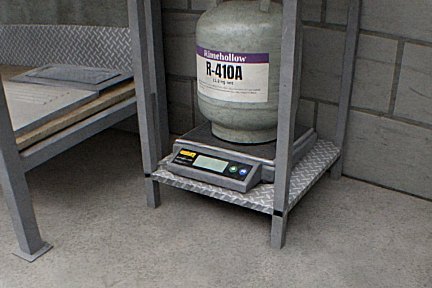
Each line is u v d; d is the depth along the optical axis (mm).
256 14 890
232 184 1016
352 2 978
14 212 966
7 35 1546
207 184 1063
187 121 1478
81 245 1065
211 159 1057
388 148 1184
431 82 1026
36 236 1025
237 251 1037
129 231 1103
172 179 1086
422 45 987
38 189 1275
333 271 982
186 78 1385
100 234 1097
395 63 1047
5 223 1147
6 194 943
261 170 1040
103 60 1398
